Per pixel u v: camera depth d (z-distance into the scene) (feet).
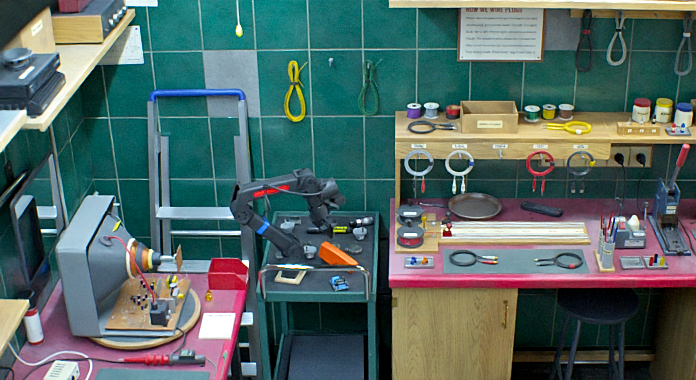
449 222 12.067
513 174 12.659
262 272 11.015
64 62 10.050
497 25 11.727
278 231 11.256
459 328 11.559
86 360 10.163
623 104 12.131
